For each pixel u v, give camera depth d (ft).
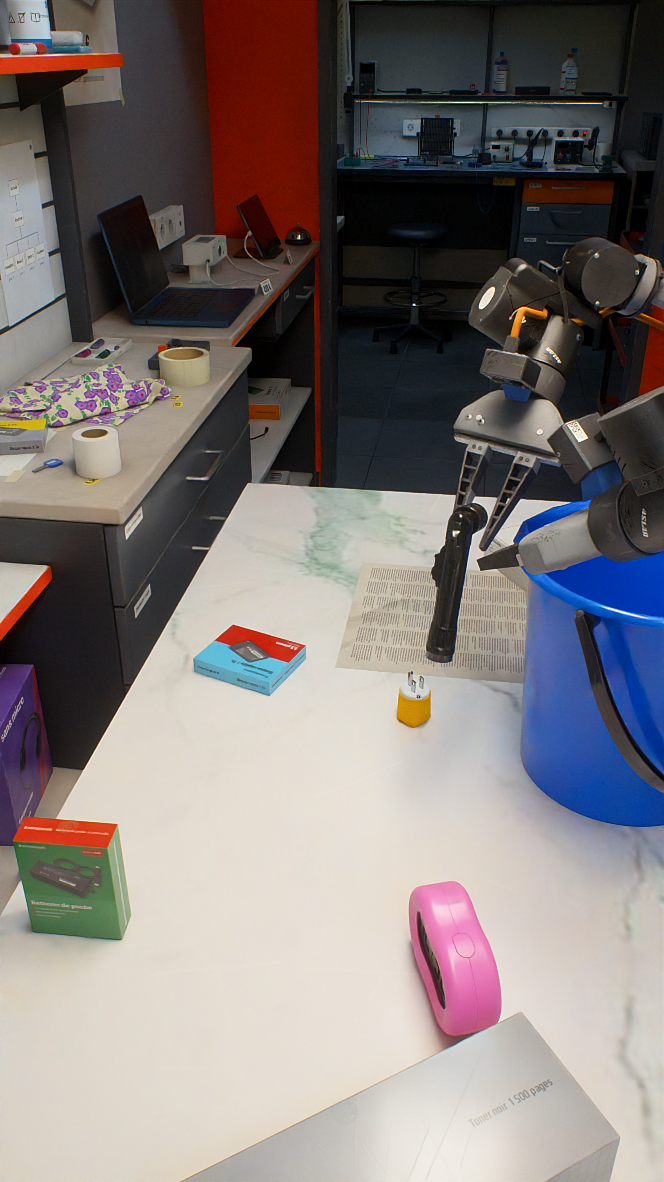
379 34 16.815
